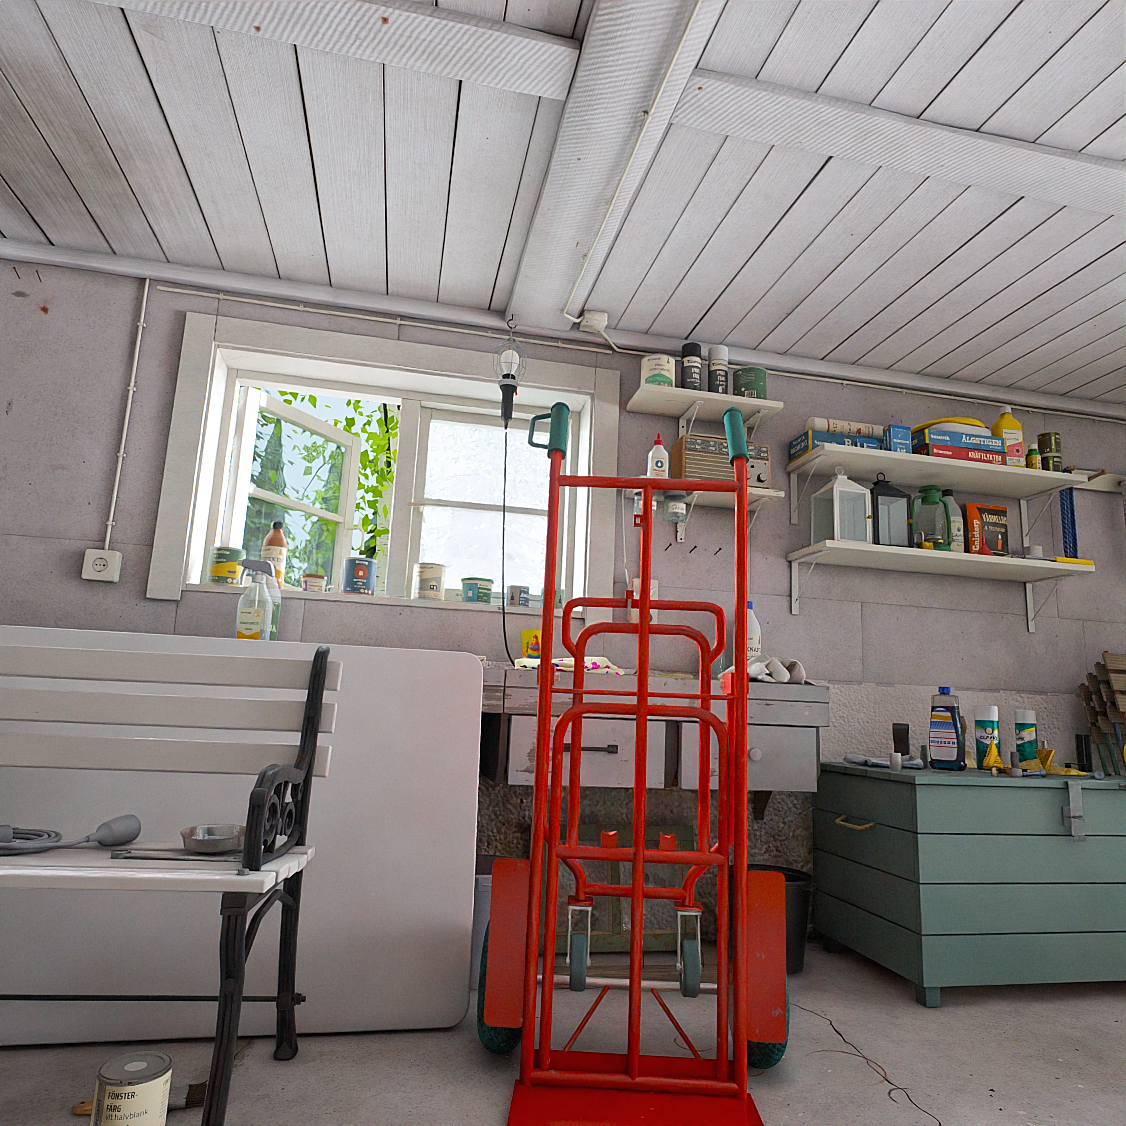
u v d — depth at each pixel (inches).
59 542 83.67
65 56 61.21
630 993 55.00
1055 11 53.60
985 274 84.92
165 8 55.38
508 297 93.99
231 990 42.39
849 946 84.10
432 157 70.77
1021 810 77.64
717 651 60.02
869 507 97.19
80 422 86.15
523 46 57.13
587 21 56.04
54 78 63.41
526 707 75.80
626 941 85.50
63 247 87.57
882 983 79.24
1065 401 114.68
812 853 95.95
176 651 68.25
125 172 74.53
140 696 58.91
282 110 65.79
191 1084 52.49
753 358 104.33
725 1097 53.45
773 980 55.02
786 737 81.43
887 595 104.35
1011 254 81.15
